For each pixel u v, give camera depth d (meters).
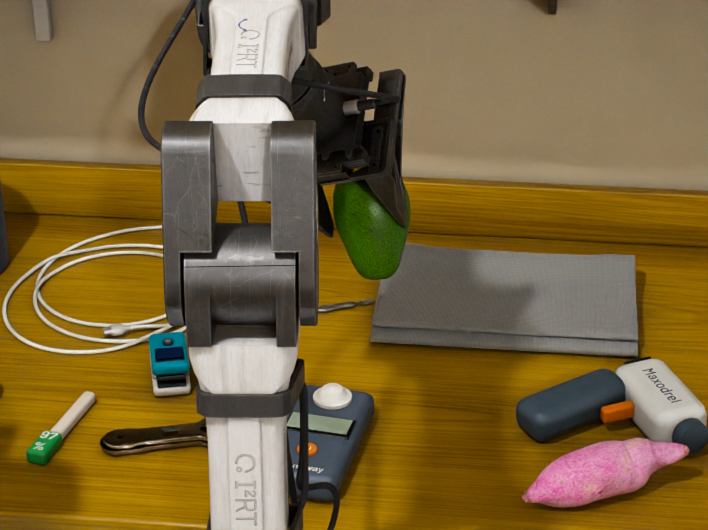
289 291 0.982
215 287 0.982
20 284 1.681
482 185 1.741
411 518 1.340
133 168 1.781
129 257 1.731
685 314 1.623
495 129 1.725
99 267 1.712
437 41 1.686
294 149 0.965
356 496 1.366
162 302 1.648
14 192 1.809
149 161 1.789
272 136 0.968
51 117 1.778
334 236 1.770
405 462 1.408
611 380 1.453
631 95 1.689
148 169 1.778
